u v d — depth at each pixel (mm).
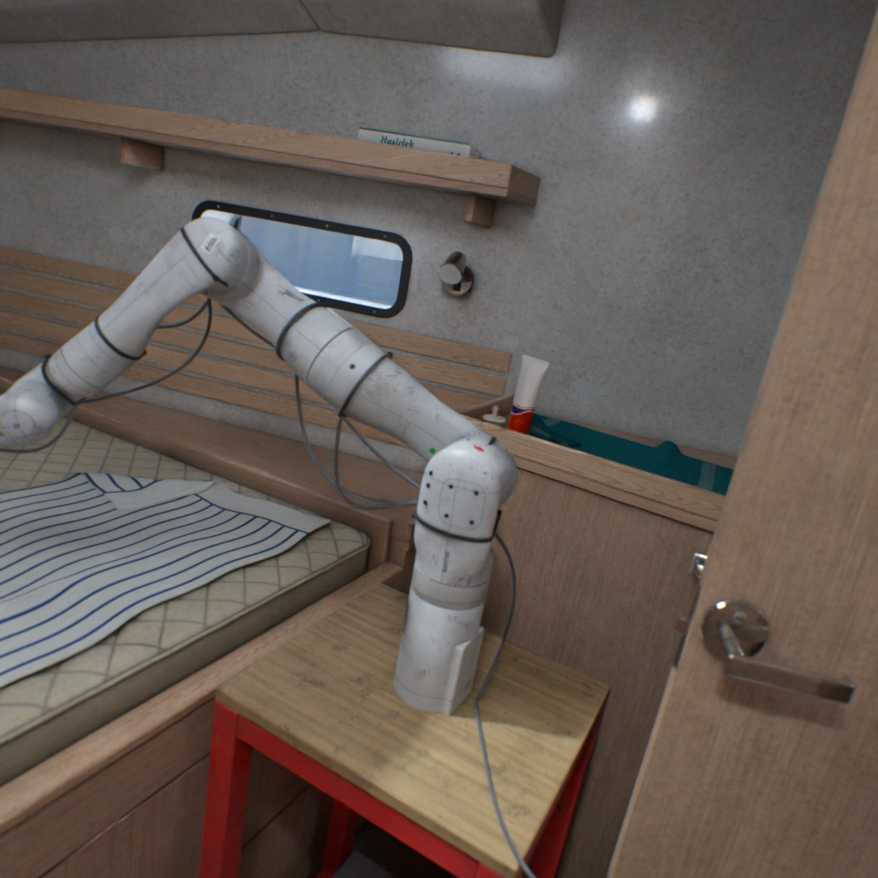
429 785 698
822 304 593
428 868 1397
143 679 803
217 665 889
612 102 1307
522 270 1427
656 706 1100
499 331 1471
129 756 758
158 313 812
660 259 1351
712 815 744
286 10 1377
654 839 765
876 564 643
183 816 877
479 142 1389
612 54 1288
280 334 807
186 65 1516
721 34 1234
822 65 1204
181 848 893
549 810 703
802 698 690
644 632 1089
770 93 1235
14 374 1791
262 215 1546
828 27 1189
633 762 1138
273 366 1628
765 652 685
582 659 1153
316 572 1068
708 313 1351
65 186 1670
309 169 1460
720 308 1343
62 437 1407
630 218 1347
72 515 1076
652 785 747
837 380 607
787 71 1220
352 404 782
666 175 1312
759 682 643
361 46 1407
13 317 1796
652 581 1069
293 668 840
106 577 917
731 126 1264
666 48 1262
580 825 1210
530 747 776
